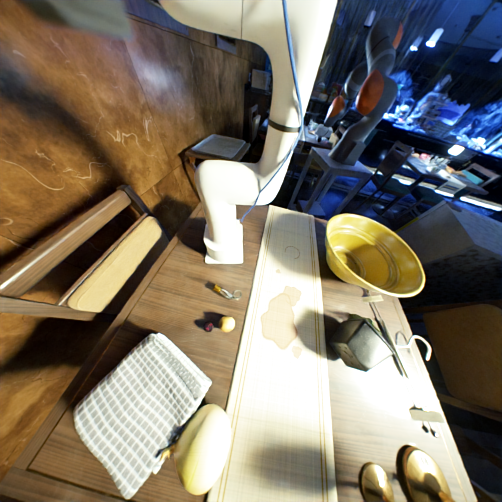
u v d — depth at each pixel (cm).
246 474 20.8
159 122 75.5
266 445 22.9
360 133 88.0
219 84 124.1
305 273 44.8
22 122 34.4
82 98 44.1
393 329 38.0
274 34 11.0
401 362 32.3
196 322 32.7
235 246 38.0
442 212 71.3
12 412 44.2
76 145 45.9
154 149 77.3
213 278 39.7
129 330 29.8
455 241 59.0
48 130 39.1
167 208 101.4
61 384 57.5
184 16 10.3
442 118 276.1
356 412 26.9
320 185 107.4
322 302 40.0
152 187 83.1
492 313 43.0
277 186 23.2
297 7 9.4
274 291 39.9
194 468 15.9
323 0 9.2
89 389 23.7
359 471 22.4
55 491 17.5
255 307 36.6
